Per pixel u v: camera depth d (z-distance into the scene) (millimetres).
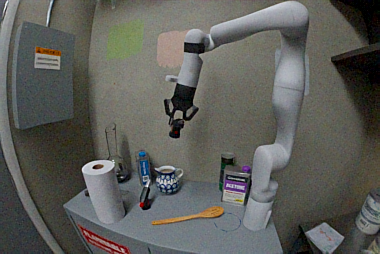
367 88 527
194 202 642
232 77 693
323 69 587
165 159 840
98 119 877
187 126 780
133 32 726
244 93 698
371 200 343
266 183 403
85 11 656
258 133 723
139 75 771
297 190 739
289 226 796
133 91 795
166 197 673
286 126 378
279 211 786
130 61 764
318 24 534
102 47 776
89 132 894
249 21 329
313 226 501
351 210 584
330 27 518
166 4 663
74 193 723
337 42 528
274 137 711
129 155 882
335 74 574
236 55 668
